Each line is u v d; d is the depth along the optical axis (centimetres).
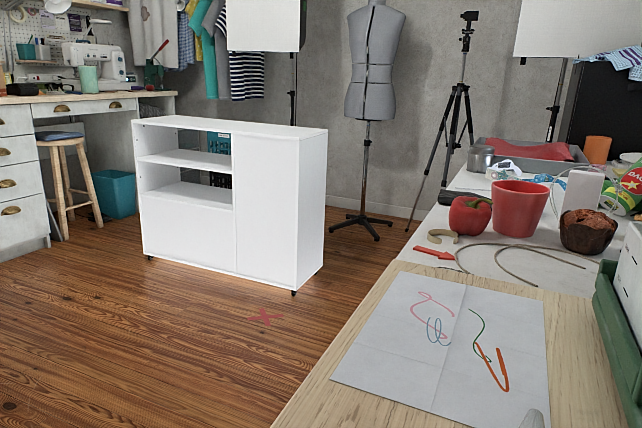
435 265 74.3
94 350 172.2
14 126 232.4
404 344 32.0
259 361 168.8
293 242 207.8
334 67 330.2
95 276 230.3
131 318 194.0
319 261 236.6
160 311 200.2
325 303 211.8
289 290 222.8
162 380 157.2
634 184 100.6
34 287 217.4
